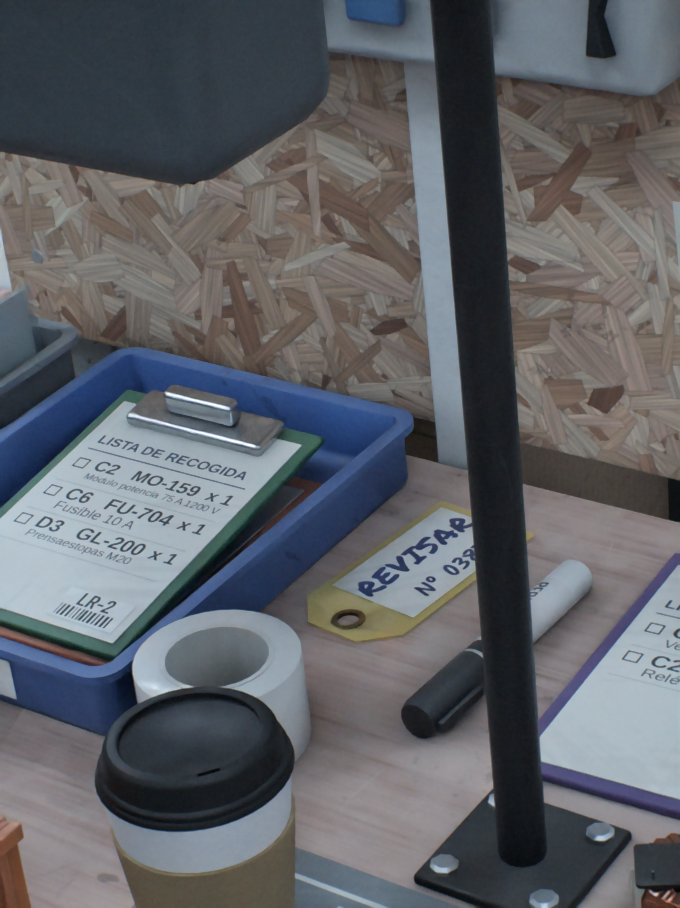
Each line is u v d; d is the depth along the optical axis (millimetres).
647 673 944
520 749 821
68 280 1244
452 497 1088
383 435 1074
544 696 945
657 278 1025
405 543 1054
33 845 894
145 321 1225
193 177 549
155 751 759
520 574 787
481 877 845
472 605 1008
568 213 1035
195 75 535
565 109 1010
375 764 917
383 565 1040
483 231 721
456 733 930
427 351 1122
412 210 1086
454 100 700
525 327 1080
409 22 979
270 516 1072
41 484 1087
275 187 1128
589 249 1038
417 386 1137
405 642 988
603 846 854
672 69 934
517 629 796
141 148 548
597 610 995
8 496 1117
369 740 931
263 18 549
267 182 1129
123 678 941
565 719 923
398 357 1135
